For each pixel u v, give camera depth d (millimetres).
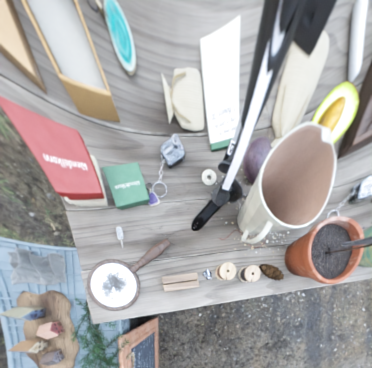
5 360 1156
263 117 486
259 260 544
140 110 440
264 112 485
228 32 451
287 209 431
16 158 1032
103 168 410
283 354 1494
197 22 448
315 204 365
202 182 482
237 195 448
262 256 544
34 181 1045
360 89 517
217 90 455
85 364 794
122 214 462
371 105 502
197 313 1314
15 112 362
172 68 445
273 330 1443
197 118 452
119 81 433
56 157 370
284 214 439
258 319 1405
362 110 506
